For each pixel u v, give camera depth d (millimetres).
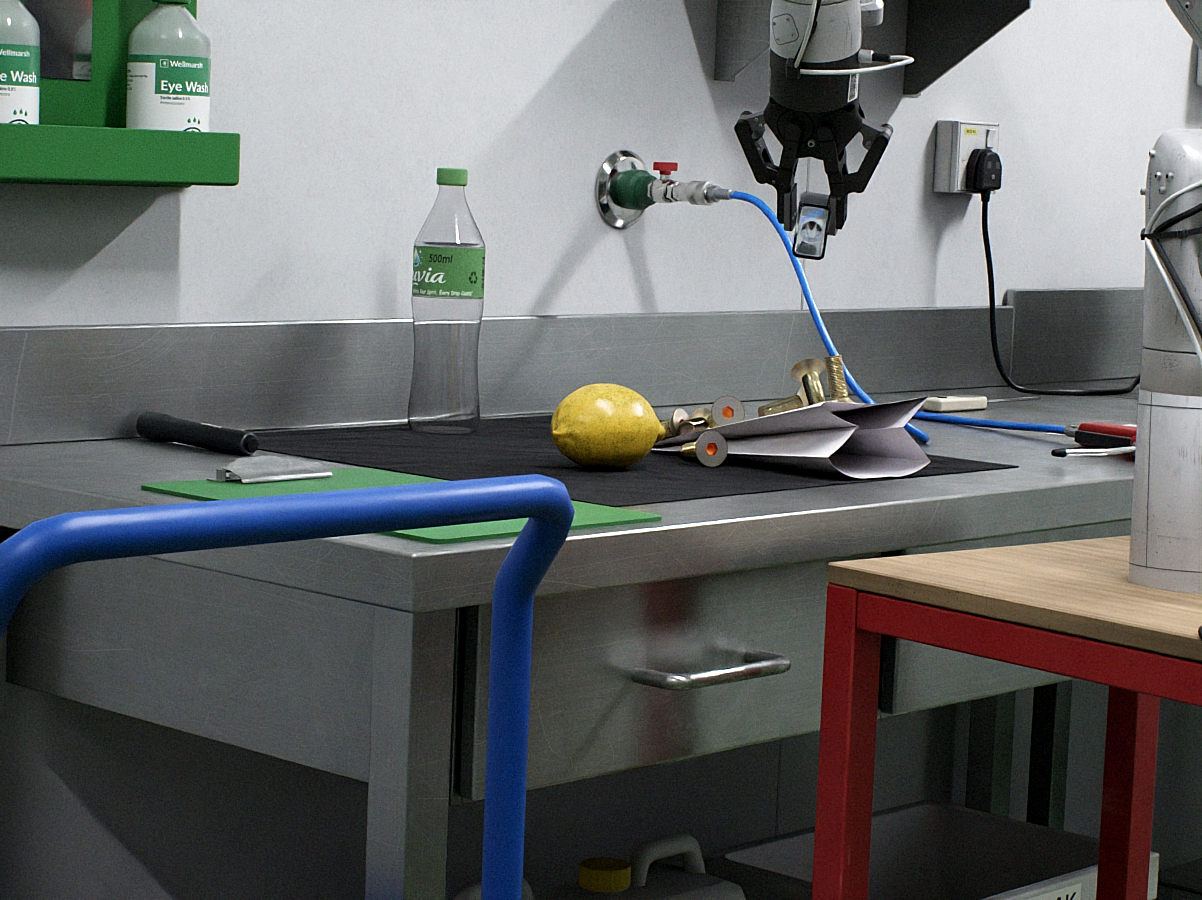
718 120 2910
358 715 1918
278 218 2474
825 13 2175
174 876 2460
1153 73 3538
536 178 2715
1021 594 1878
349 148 2528
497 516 1483
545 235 2732
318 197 2506
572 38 2733
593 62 2759
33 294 2285
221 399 2419
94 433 2320
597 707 1930
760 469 2300
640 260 2841
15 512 2048
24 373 2261
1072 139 3414
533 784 1889
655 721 1978
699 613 2003
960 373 3249
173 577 2057
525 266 2716
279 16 2451
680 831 2981
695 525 1949
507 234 2692
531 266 2722
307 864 2579
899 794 3279
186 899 2473
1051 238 3401
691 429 2412
